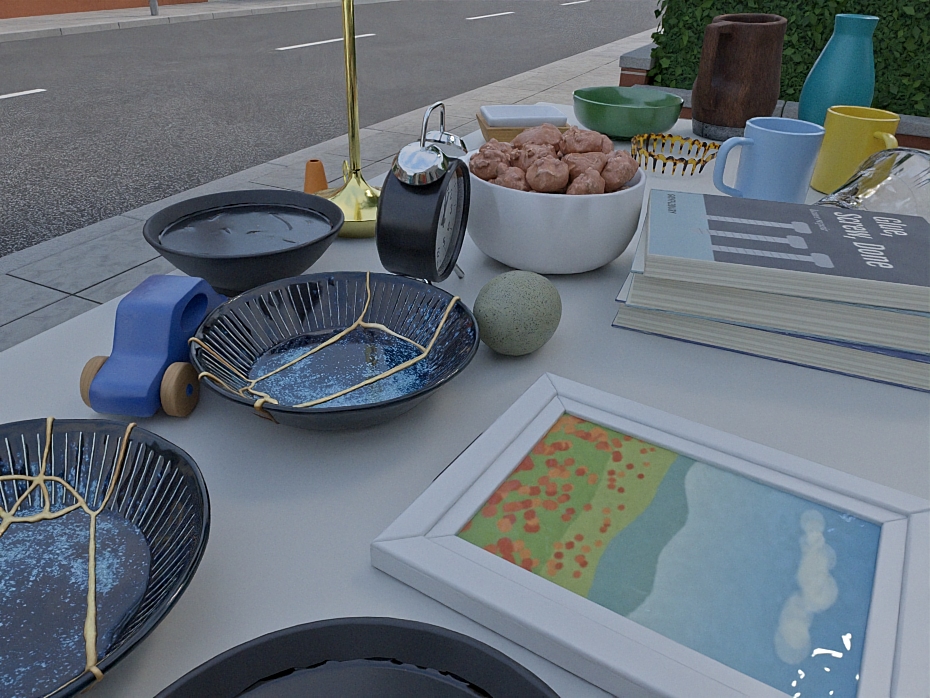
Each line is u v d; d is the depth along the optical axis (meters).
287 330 0.491
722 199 0.596
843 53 0.951
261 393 0.429
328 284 0.510
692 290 0.501
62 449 0.345
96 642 0.275
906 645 0.276
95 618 0.285
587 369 0.486
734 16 1.079
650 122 1.011
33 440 0.345
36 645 0.274
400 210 0.511
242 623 0.298
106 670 0.231
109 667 0.232
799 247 0.503
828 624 0.292
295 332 0.494
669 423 0.404
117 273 2.357
